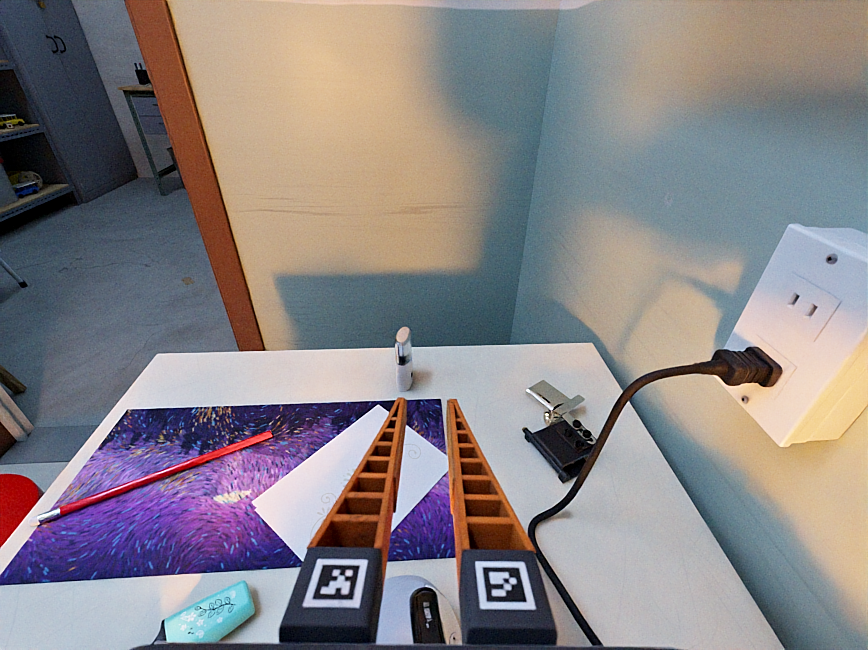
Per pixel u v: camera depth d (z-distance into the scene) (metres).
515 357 0.534
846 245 0.220
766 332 0.263
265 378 0.491
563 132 0.706
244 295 0.975
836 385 0.229
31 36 2.811
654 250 0.451
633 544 0.335
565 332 0.718
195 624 0.268
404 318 1.058
